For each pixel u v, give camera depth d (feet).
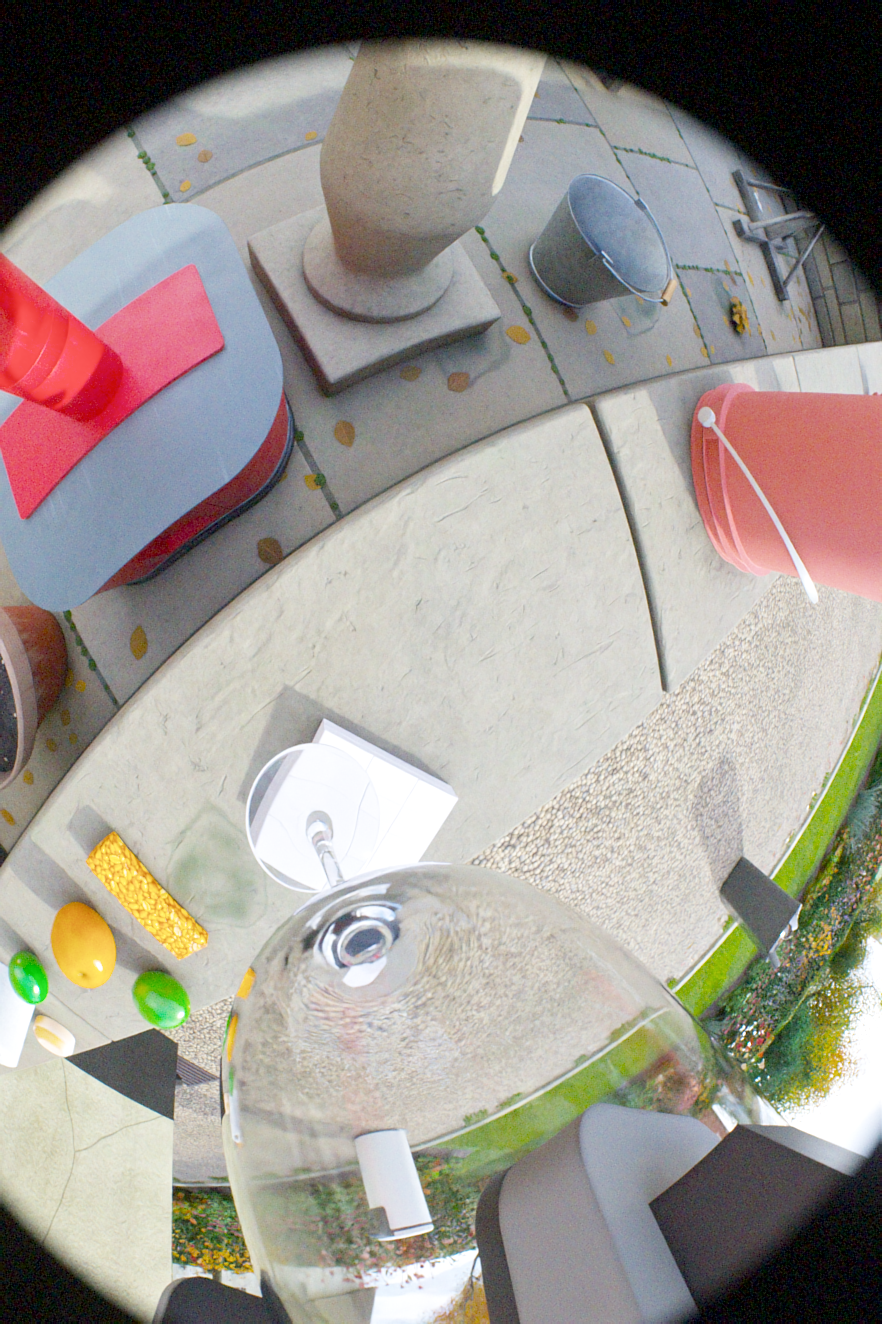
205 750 0.801
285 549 2.333
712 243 1.772
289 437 1.948
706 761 3.767
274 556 2.324
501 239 1.734
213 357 1.067
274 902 0.984
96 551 1.195
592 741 1.075
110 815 0.777
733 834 4.795
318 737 0.826
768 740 4.272
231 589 2.320
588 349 2.231
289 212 1.347
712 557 0.984
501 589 0.854
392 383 2.101
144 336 0.894
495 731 0.973
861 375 0.903
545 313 2.062
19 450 0.843
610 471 0.815
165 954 0.961
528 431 0.740
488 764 1.001
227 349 1.071
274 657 0.779
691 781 3.783
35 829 0.714
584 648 0.962
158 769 0.782
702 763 3.749
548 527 0.829
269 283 1.433
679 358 2.360
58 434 0.909
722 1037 10.492
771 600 3.319
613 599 0.937
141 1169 1.633
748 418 0.616
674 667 1.078
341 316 1.604
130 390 0.975
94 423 0.966
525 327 2.092
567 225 1.241
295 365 1.899
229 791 0.847
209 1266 5.191
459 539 0.793
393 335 1.723
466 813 1.036
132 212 0.933
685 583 0.985
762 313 2.200
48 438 0.893
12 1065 0.621
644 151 1.232
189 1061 3.443
